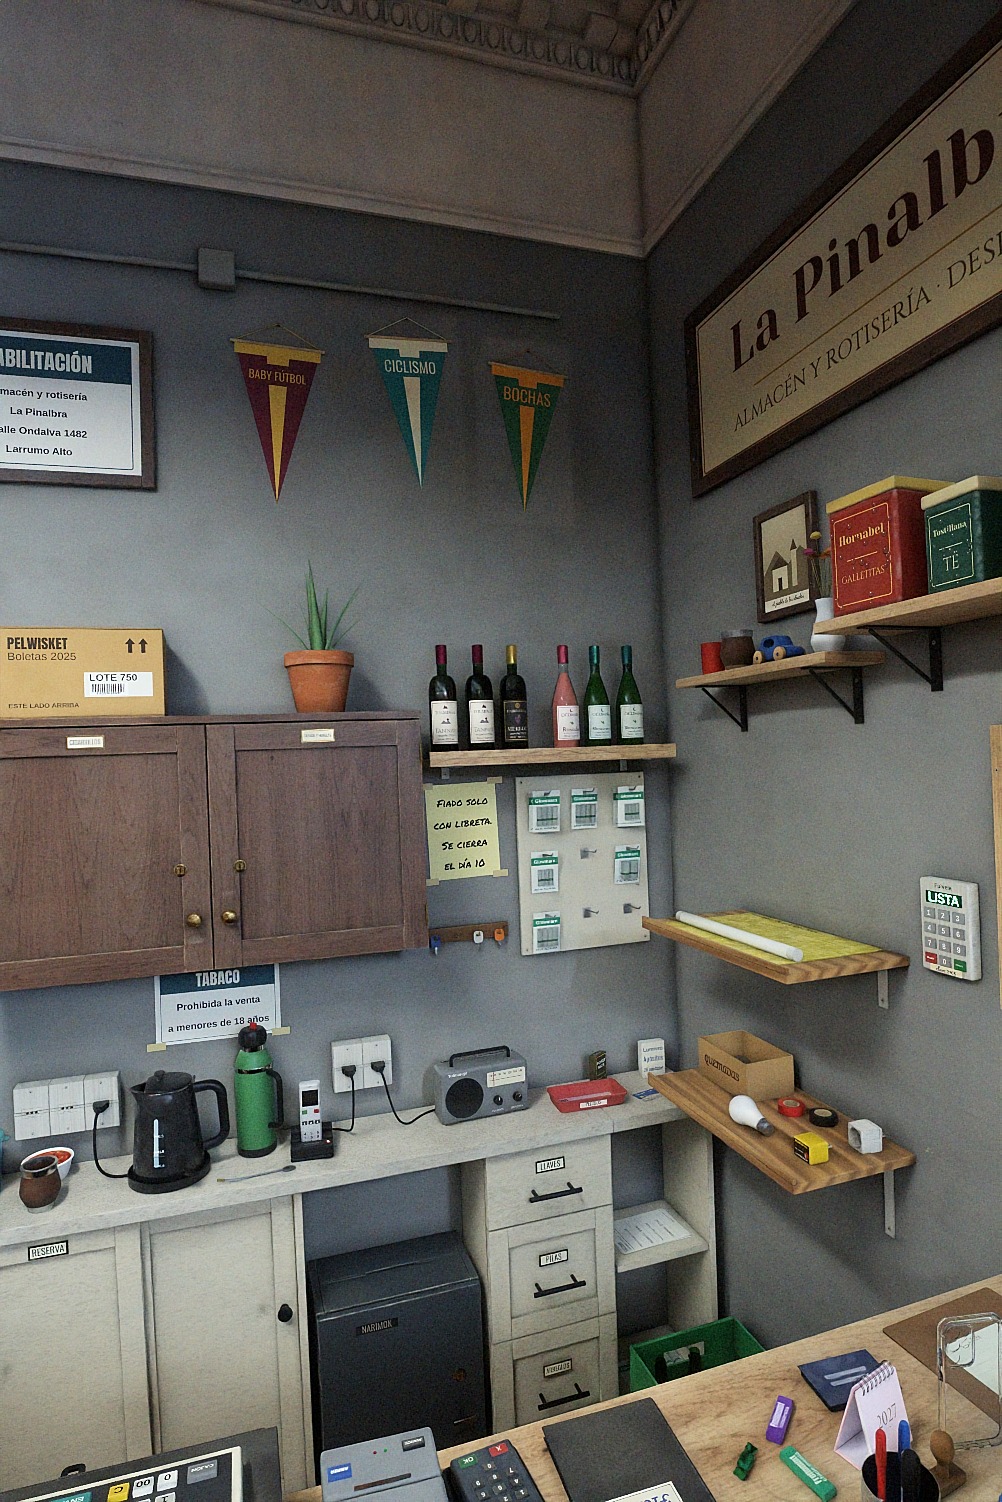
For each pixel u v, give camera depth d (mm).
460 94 2288
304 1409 1830
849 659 1575
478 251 2293
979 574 1214
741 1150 1627
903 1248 1596
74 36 1978
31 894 1723
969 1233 1445
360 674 2163
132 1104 1967
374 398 2192
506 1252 1987
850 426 1670
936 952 1473
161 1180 1781
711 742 2209
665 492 2396
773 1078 1850
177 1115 1812
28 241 1939
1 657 1713
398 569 2201
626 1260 2109
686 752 2334
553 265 2363
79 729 1752
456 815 2233
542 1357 2017
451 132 2277
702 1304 2205
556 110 2379
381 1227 2144
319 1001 2110
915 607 1292
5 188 1925
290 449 2118
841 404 1662
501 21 2284
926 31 1436
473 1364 1960
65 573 1951
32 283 1940
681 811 2371
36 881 1726
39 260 1946
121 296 2002
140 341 1993
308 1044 2099
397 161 2226
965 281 1380
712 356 2122
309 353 2138
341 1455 898
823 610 1632
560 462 2354
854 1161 1549
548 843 2300
